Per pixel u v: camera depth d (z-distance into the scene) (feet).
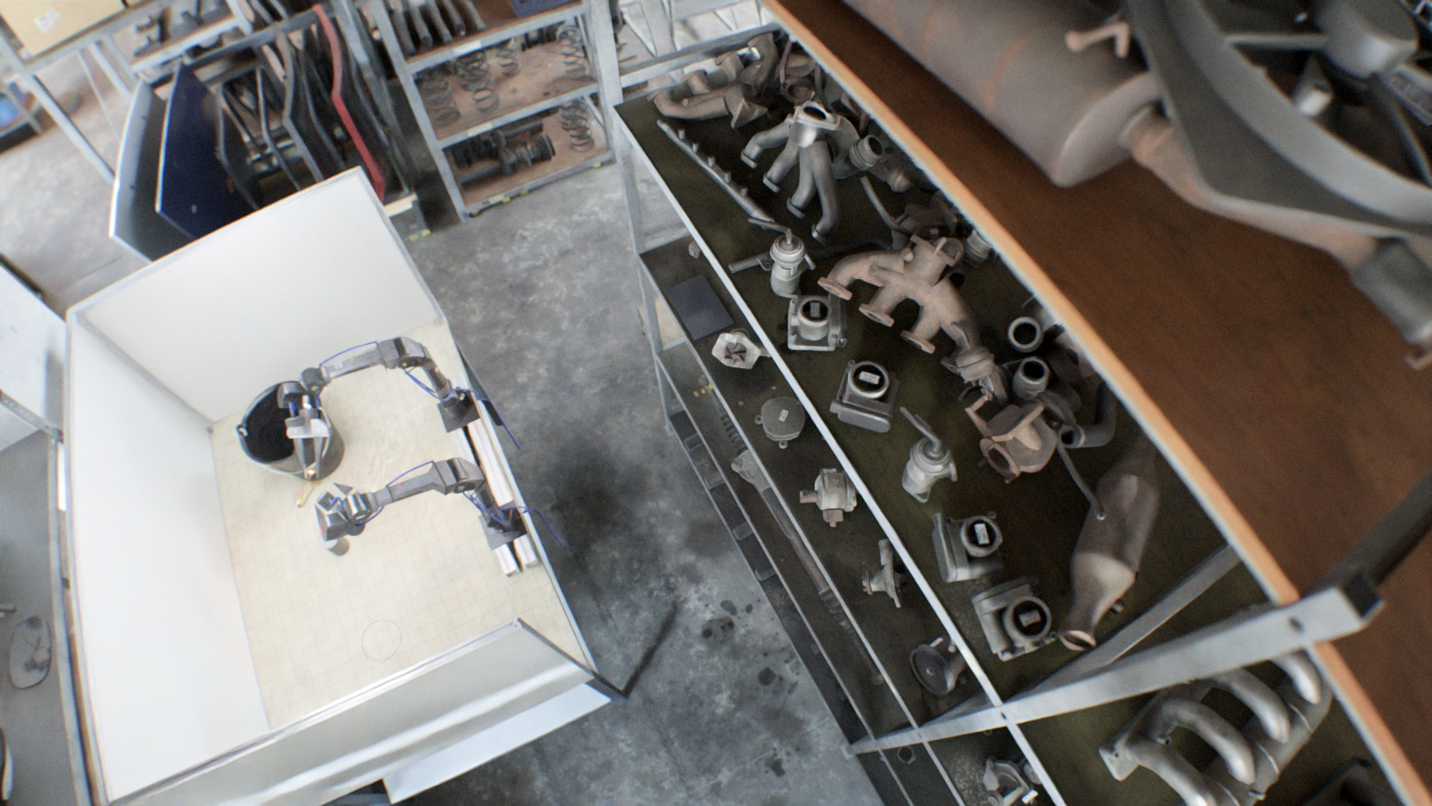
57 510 4.876
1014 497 4.024
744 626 9.603
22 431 5.215
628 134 5.553
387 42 9.583
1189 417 1.726
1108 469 4.096
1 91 16.949
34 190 14.409
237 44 11.965
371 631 6.894
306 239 6.829
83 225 13.652
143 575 5.506
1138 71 1.776
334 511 5.764
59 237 13.518
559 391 11.370
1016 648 3.578
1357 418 1.717
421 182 13.704
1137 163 2.175
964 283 4.470
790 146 4.838
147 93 11.366
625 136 5.991
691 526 10.292
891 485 4.072
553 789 8.581
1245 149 1.585
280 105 12.620
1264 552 1.550
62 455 5.686
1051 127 1.896
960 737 5.113
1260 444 1.685
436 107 11.794
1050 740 3.380
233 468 7.766
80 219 13.756
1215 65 1.635
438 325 8.692
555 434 11.008
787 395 6.533
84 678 4.178
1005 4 1.946
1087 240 2.009
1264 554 1.551
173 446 6.985
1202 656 1.891
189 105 11.222
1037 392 3.897
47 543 4.632
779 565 7.713
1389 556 1.586
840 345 4.431
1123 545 3.503
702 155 5.226
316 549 7.306
